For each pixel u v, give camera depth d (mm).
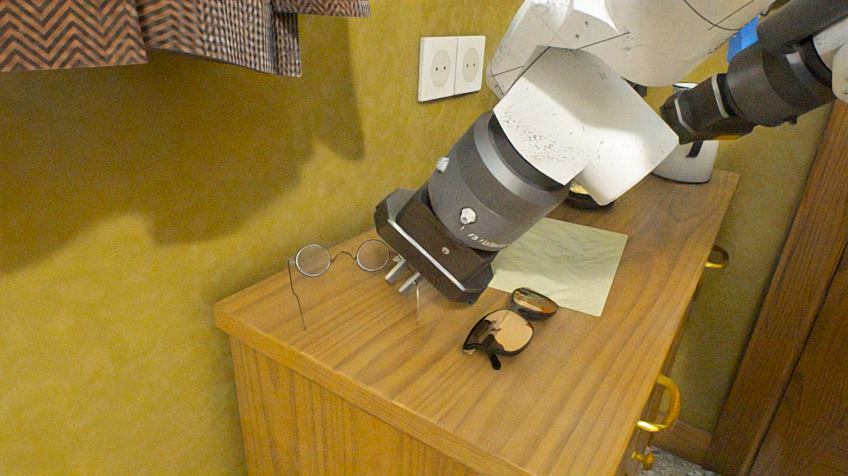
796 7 433
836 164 1063
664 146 315
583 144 323
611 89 317
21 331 386
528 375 432
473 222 391
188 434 551
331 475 508
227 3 290
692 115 576
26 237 372
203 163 480
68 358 422
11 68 205
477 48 811
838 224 1093
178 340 509
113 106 399
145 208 444
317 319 490
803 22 432
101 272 427
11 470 405
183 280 496
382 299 530
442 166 399
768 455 1351
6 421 393
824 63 454
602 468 346
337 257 609
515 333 443
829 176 1076
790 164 1125
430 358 446
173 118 443
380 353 449
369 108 653
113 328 449
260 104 514
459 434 369
